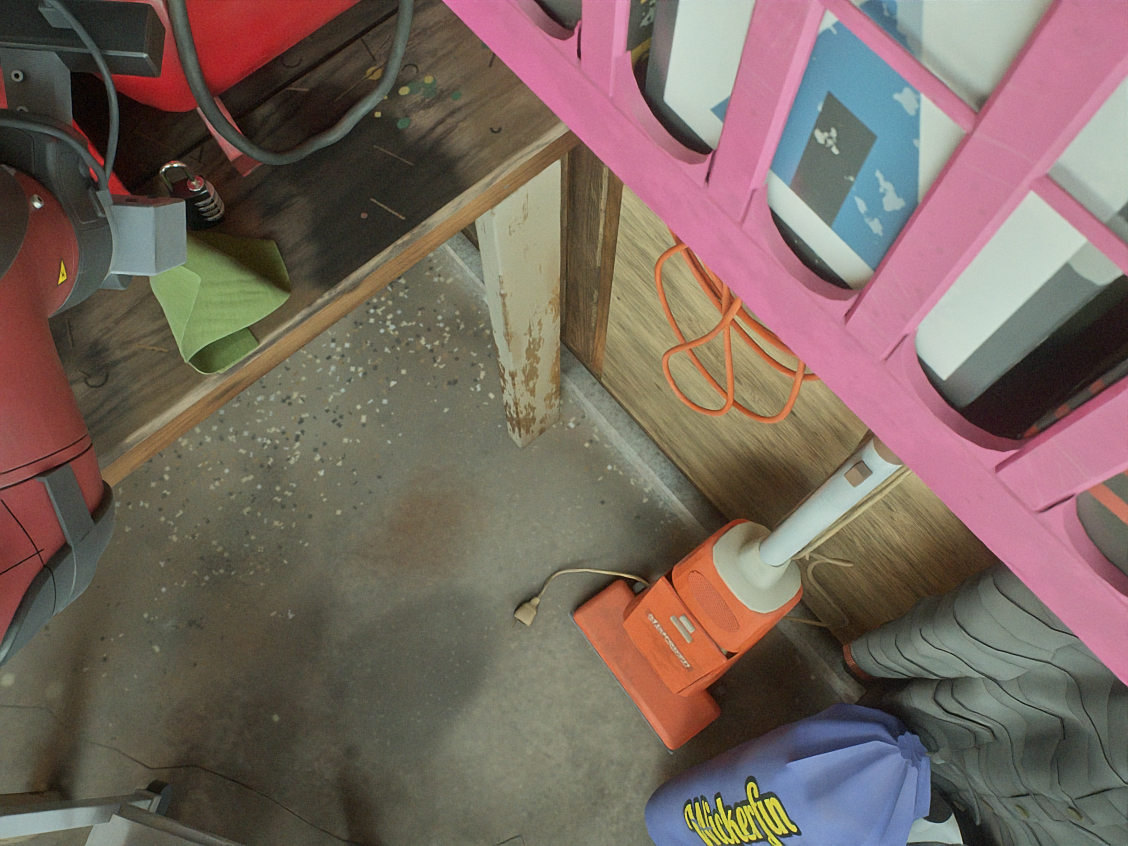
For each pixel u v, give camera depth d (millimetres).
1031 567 233
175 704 1695
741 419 1284
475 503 1792
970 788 977
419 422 1837
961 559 1039
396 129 931
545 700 1694
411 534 1777
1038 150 150
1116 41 128
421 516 1786
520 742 1674
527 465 1812
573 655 1715
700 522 1720
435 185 914
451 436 1829
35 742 1678
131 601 1745
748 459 1360
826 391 1038
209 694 1699
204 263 780
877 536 1177
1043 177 155
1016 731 870
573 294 1580
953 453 228
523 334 1360
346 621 1733
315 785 1656
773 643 1719
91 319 878
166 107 831
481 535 1776
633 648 1679
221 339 869
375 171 919
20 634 432
